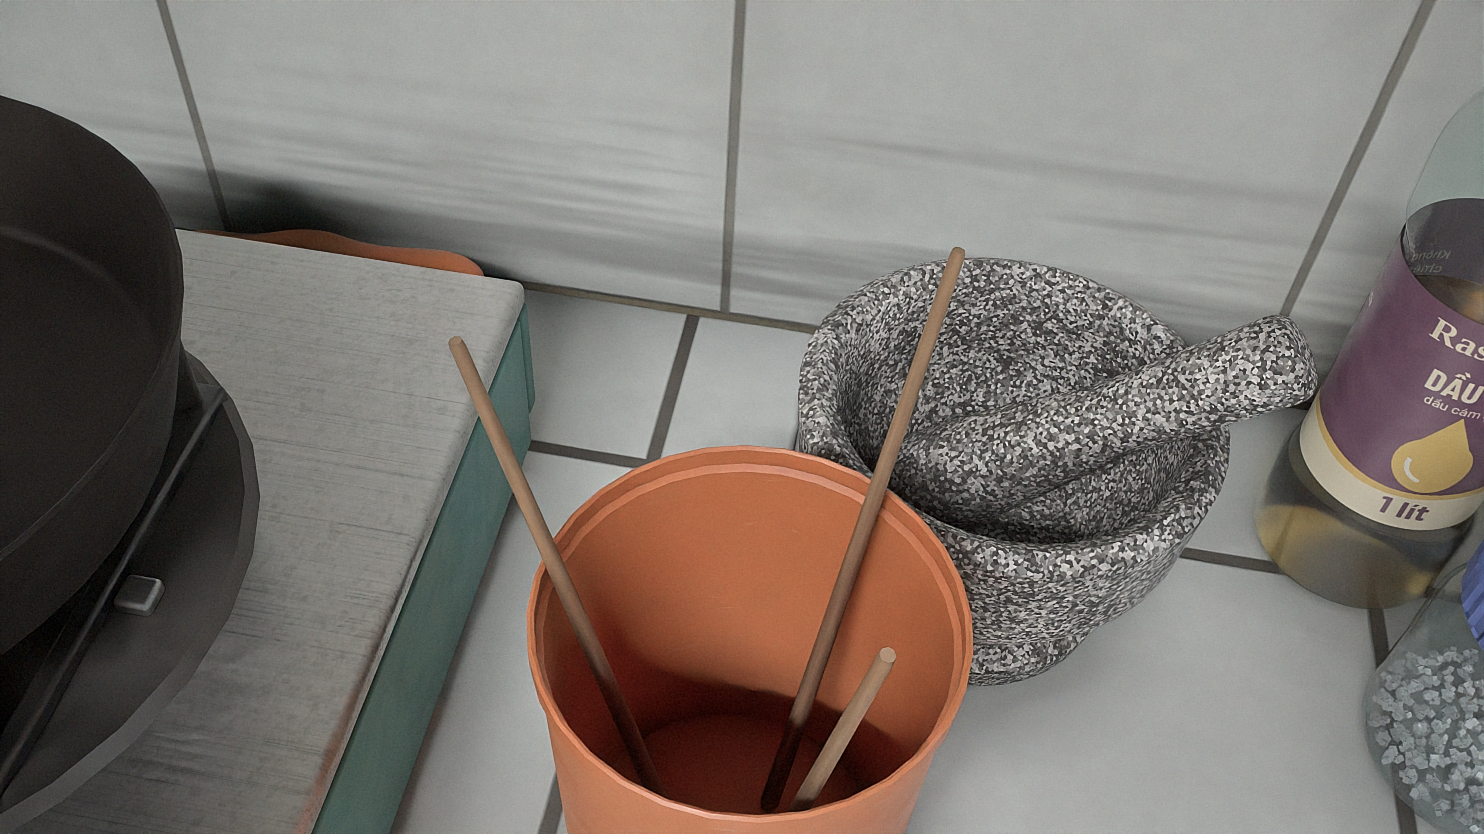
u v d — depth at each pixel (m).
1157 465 0.539
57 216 0.474
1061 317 0.561
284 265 0.552
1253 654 0.573
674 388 0.655
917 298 0.554
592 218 0.657
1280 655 0.573
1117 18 0.538
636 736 0.458
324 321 0.533
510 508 0.604
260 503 0.475
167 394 0.400
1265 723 0.552
